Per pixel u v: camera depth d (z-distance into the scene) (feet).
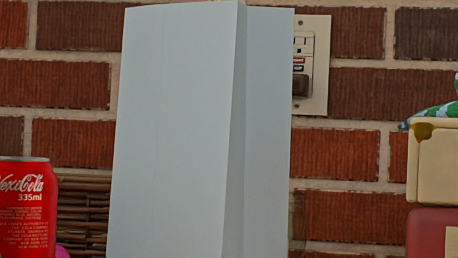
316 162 4.751
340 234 4.719
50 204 3.105
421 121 3.059
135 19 3.352
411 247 3.059
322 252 4.733
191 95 3.181
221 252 3.088
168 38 3.247
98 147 4.940
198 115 3.164
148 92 3.288
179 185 3.189
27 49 5.031
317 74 4.748
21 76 5.023
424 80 4.671
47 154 4.985
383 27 4.713
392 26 4.716
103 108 4.944
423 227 3.048
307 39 4.755
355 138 4.722
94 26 4.960
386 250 4.691
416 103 4.674
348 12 4.743
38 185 3.071
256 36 3.250
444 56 4.660
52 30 4.998
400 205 4.674
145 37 3.310
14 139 5.020
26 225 3.056
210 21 3.158
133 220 3.300
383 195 4.689
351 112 4.726
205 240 3.124
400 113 4.686
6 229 3.046
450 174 3.039
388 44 4.717
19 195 3.049
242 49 3.197
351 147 4.724
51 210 3.110
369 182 4.714
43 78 5.003
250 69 3.239
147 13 3.307
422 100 4.670
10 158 3.067
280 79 3.267
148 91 3.288
